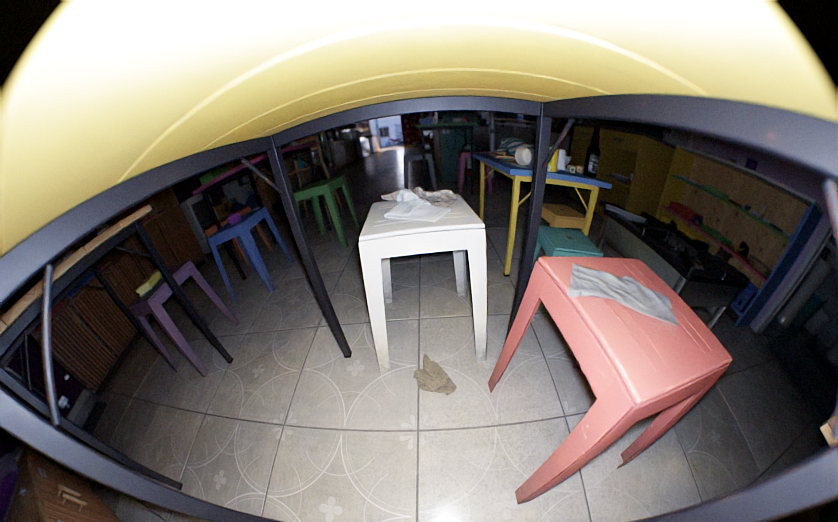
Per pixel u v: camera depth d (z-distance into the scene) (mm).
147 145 83
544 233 851
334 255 1486
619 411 214
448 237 519
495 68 148
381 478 572
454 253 885
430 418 681
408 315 994
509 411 667
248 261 1427
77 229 68
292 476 576
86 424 629
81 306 653
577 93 181
